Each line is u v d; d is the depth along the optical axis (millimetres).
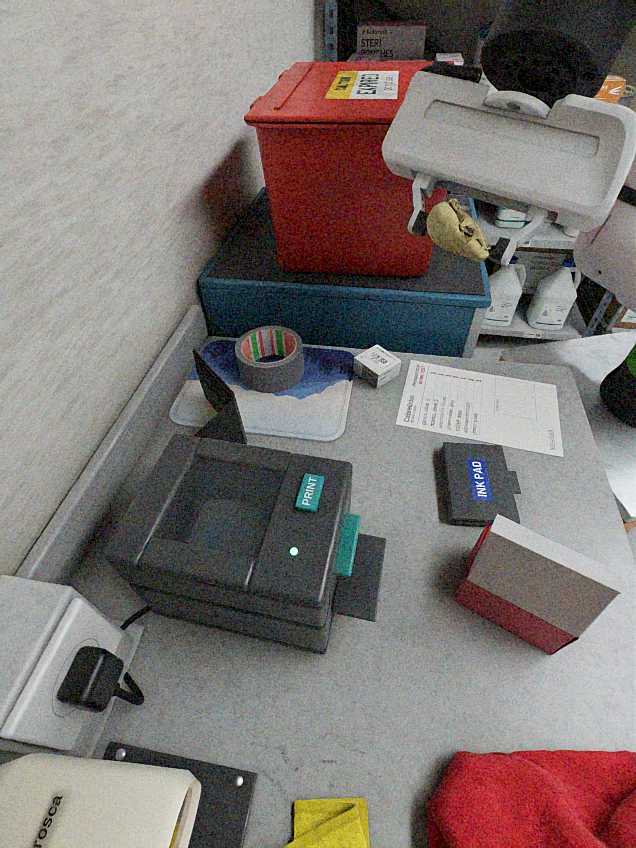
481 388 633
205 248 746
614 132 313
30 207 382
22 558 417
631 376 648
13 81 352
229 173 814
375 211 615
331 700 374
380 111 534
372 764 344
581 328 1994
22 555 416
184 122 629
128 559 321
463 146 359
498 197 378
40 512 433
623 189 614
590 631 407
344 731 359
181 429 592
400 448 561
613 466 612
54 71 392
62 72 401
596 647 398
